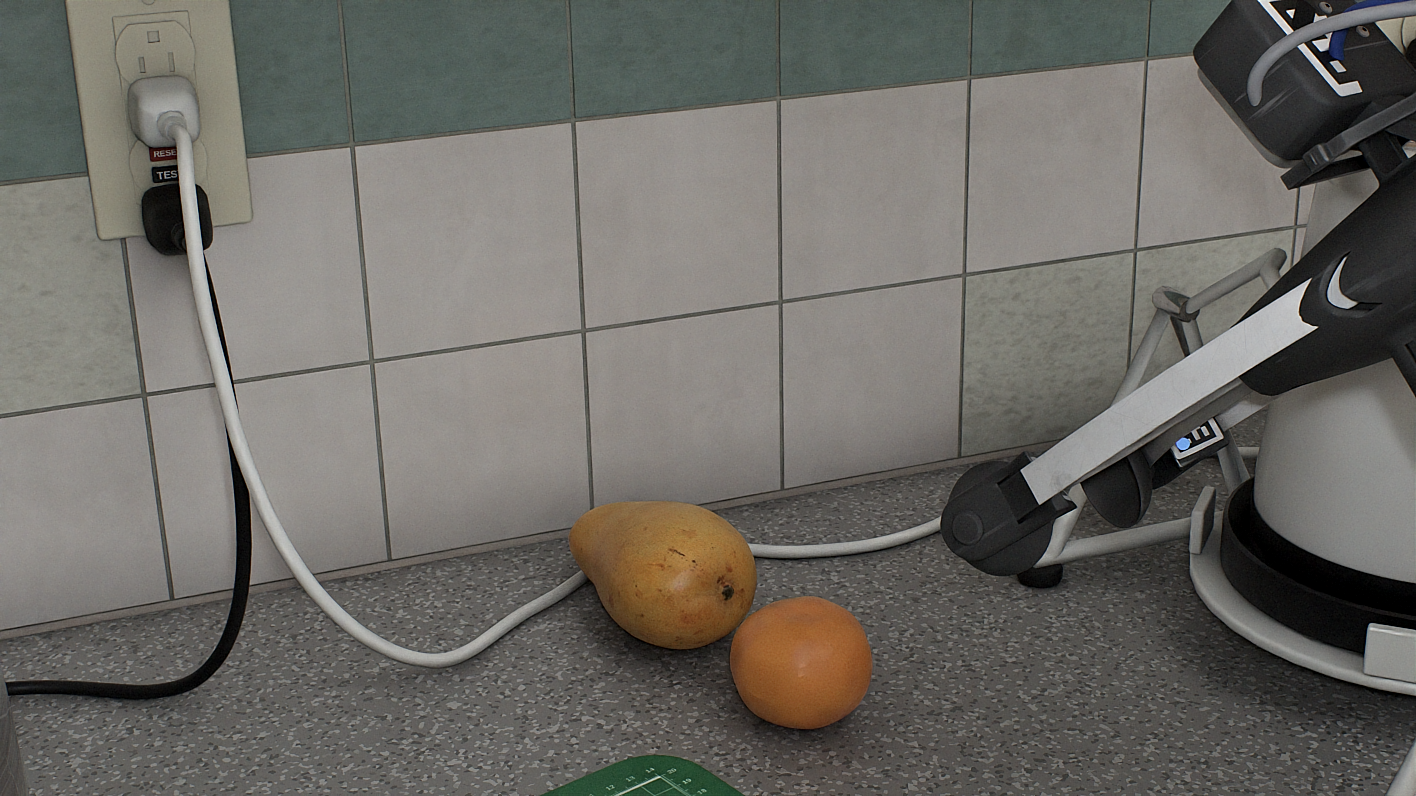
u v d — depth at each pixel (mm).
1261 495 859
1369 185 772
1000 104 1025
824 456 1058
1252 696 845
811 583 956
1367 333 546
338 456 955
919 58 999
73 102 854
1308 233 824
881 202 1019
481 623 925
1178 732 819
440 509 985
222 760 815
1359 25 570
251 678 880
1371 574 805
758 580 961
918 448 1079
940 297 1051
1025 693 852
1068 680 862
